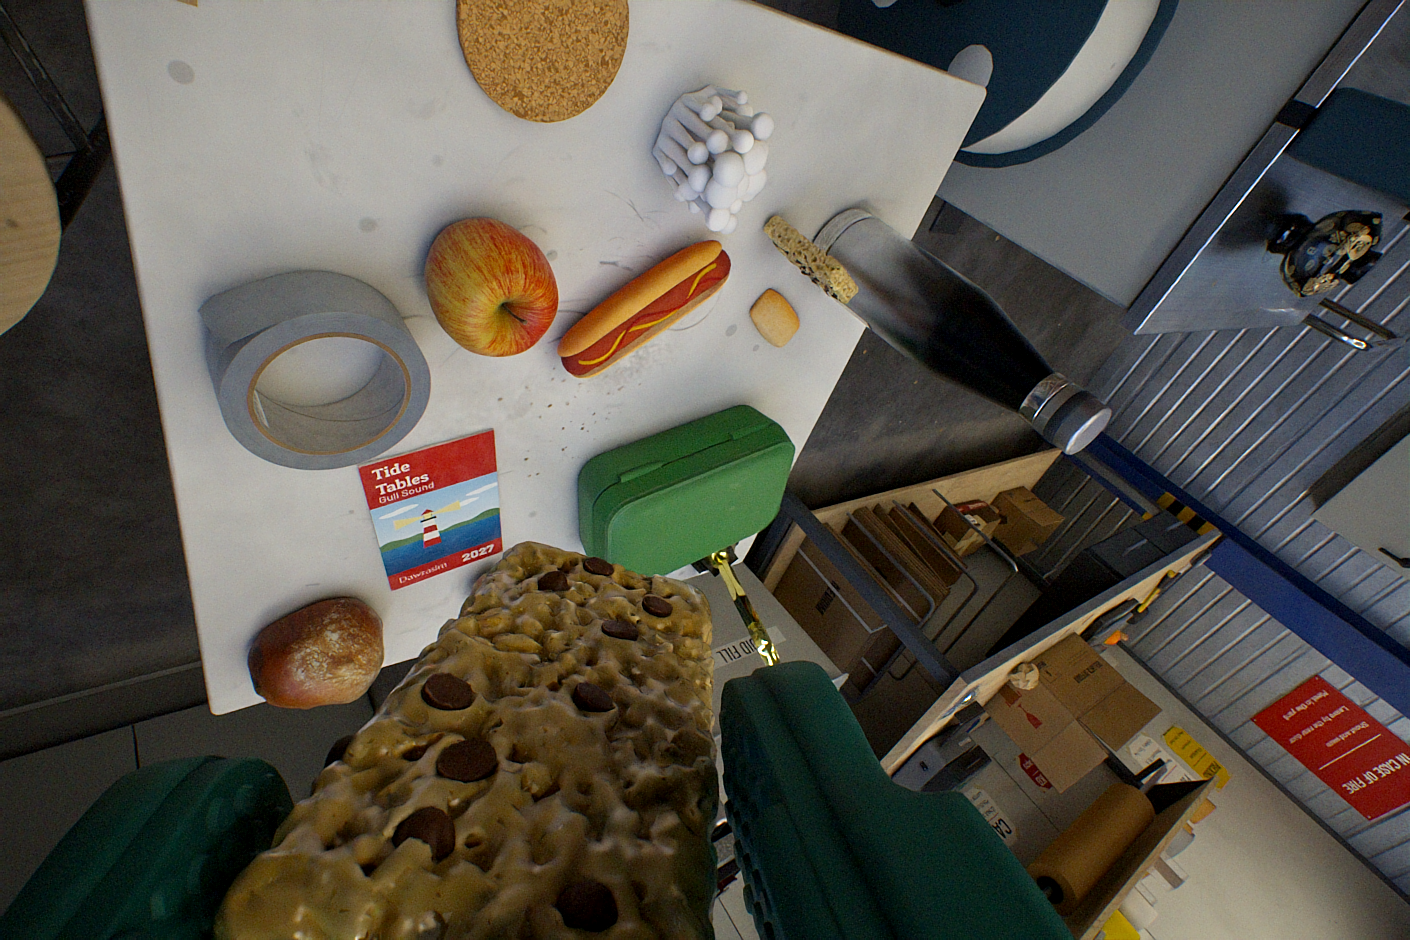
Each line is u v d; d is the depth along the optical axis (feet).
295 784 4.430
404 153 1.246
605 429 2.033
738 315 2.019
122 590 4.309
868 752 0.203
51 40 2.637
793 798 0.185
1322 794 10.005
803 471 8.126
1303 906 8.753
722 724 0.258
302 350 1.383
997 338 1.660
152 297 1.182
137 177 1.067
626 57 1.348
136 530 4.096
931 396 8.664
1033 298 8.421
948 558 8.307
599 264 1.636
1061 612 8.880
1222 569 10.061
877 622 7.268
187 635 4.811
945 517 9.888
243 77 1.056
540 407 1.835
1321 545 9.596
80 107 2.793
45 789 4.023
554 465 2.015
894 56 1.706
